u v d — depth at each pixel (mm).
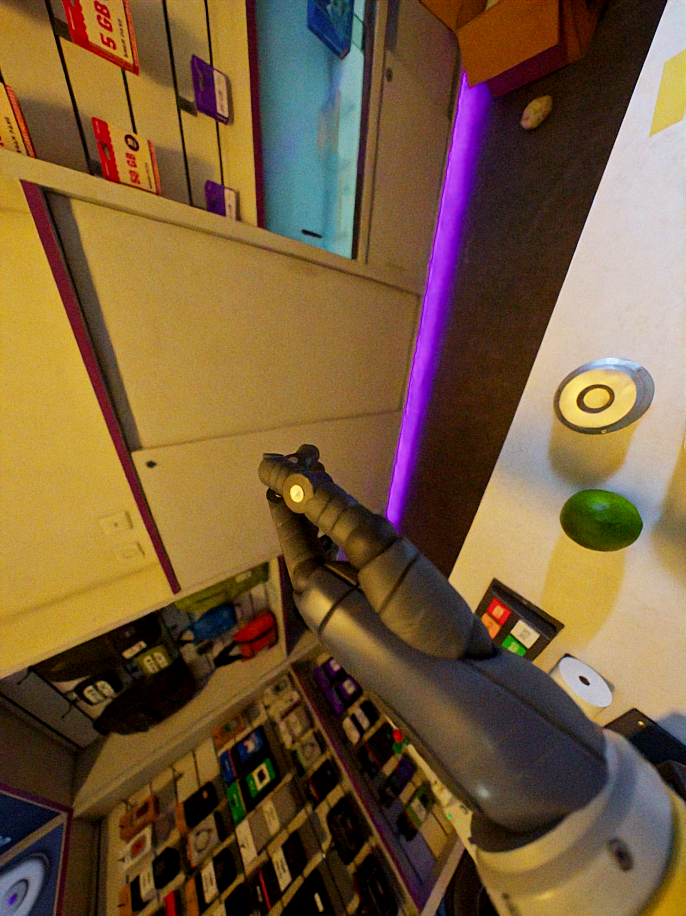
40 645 751
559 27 586
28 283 569
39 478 728
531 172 791
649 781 55
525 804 54
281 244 693
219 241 626
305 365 935
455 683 66
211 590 1188
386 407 1318
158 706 1246
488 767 57
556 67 676
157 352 647
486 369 1078
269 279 737
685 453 227
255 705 1654
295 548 102
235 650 1677
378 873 1009
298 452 151
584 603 324
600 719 336
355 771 1407
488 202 908
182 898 1010
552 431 311
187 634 1343
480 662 70
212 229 588
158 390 684
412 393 1424
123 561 978
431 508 1514
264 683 1618
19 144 438
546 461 324
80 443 757
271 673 1657
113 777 1153
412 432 1493
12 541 743
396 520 1789
